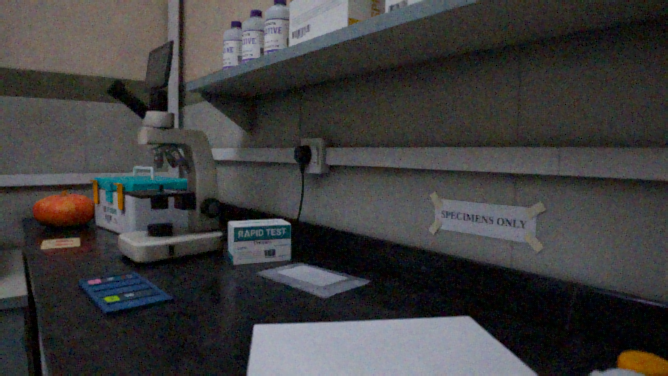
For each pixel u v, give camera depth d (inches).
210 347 20.38
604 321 20.99
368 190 35.70
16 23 55.66
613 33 20.77
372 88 34.83
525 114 24.74
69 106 60.61
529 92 24.48
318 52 28.04
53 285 28.91
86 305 25.36
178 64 70.59
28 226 51.42
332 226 39.75
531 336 22.04
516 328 23.11
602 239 21.65
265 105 48.71
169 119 37.03
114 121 64.75
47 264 34.28
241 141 53.84
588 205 22.16
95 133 63.15
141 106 35.94
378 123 34.45
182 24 70.40
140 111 35.99
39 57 57.83
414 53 27.82
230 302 26.76
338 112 38.40
